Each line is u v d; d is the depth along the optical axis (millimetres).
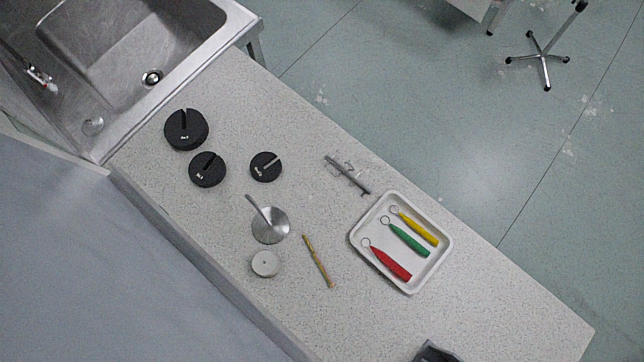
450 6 2247
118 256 272
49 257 198
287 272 829
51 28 1127
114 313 205
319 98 2024
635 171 1937
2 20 1093
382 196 856
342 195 886
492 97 2051
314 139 930
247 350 305
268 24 2171
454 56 2130
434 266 810
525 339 793
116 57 1364
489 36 2184
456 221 873
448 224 870
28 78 1010
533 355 783
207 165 890
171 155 909
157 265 317
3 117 583
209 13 1176
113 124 966
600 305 1712
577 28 2235
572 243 1806
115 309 209
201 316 296
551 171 1923
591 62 2155
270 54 2105
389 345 786
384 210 874
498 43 2170
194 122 905
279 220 856
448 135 1972
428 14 2221
